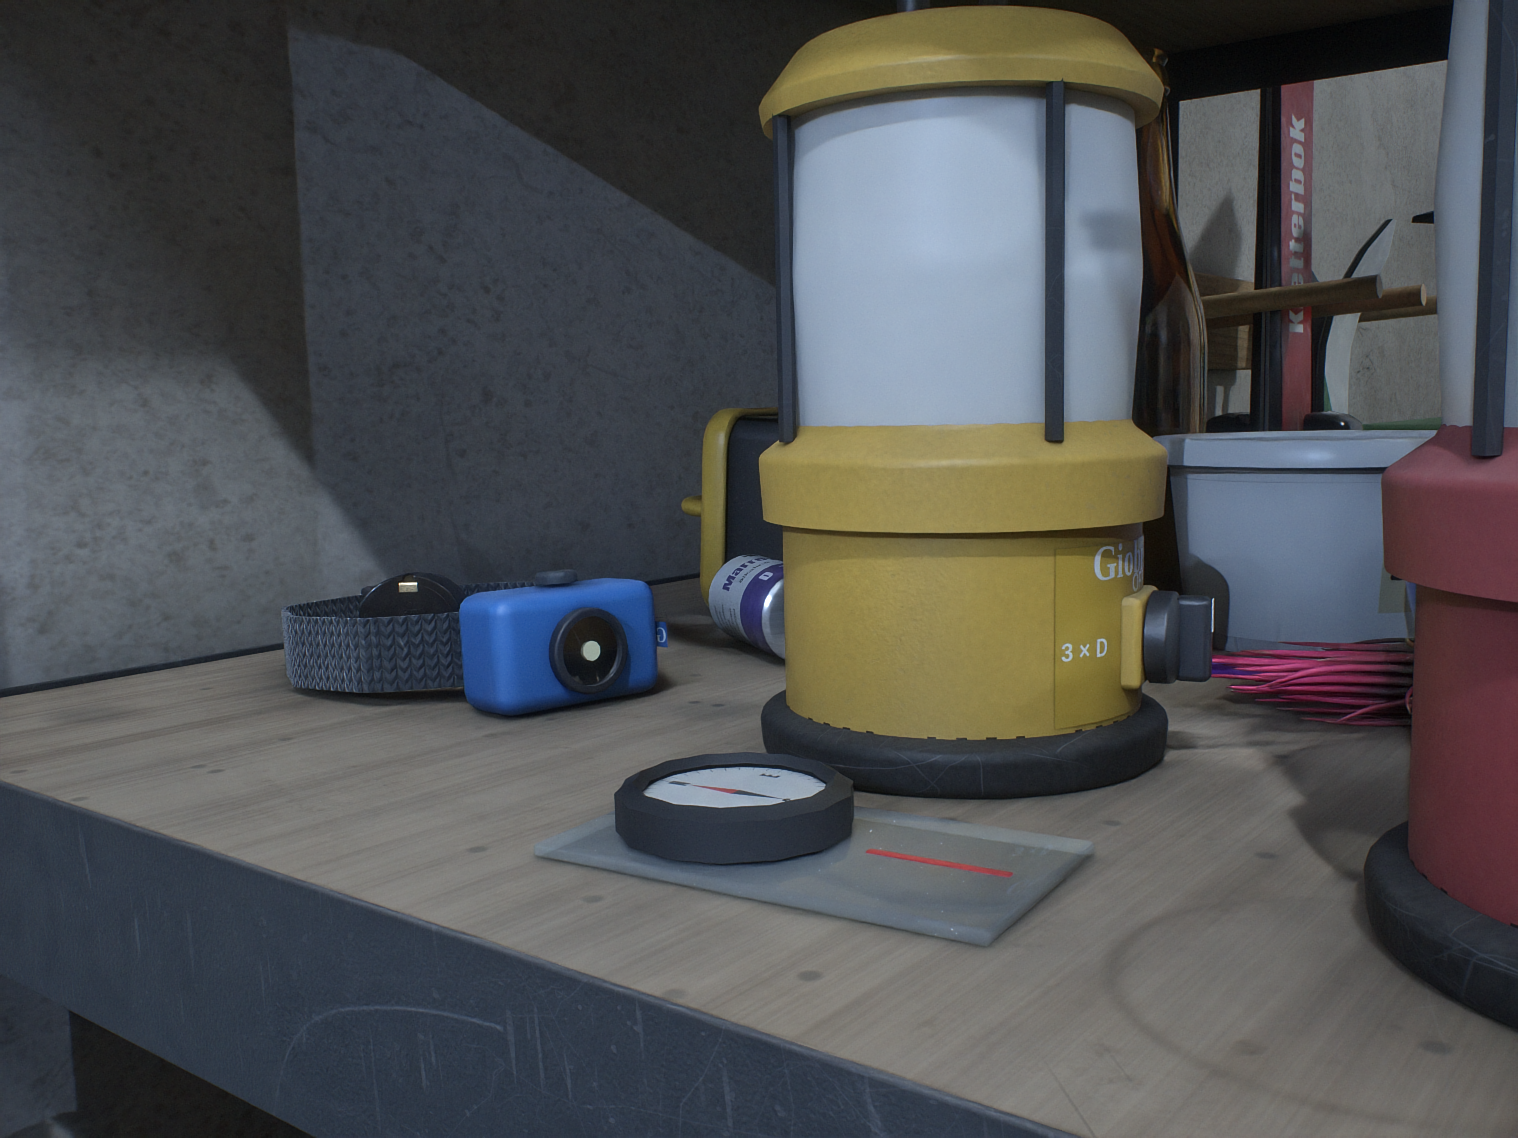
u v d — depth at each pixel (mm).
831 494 321
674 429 764
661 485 758
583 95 696
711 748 370
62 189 497
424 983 244
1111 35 316
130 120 515
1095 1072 188
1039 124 308
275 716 420
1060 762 316
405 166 613
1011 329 311
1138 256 332
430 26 620
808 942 235
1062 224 306
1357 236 1784
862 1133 187
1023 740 319
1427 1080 184
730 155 789
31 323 491
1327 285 1104
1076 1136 168
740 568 513
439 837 298
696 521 783
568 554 705
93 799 333
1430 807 220
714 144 777
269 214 562
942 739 321
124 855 306
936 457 309
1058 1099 181
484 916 251
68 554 506
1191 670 335
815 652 339
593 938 239
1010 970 222
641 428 743
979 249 307
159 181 525
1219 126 1382
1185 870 267
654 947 235
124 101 513
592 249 707
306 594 586
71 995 330
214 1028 290
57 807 324
